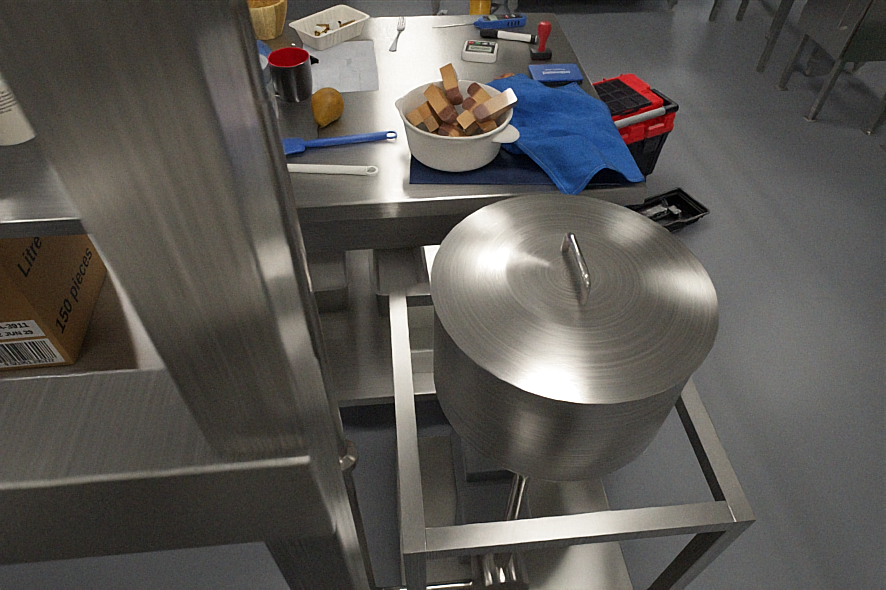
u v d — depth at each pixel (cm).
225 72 21.0
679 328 69.6
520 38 143.0
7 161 109.0
